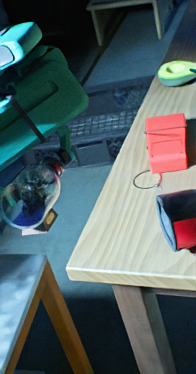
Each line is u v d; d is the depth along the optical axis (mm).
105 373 1687
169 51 1419
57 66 710
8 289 1127
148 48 3174
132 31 3384
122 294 1011
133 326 1061
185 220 845
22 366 1774
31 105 707
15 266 1171
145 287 1006
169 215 848
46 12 3387
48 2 3345
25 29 646
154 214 988
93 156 2441
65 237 2171
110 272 914
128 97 2695
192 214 849
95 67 3151
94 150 2422
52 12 3389
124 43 3290
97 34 3307
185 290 979
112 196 1050
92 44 3381
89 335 1803
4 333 1046
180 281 876
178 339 1716
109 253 943
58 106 719
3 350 1017
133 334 1077
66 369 1729
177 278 874
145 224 974
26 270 1155
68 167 2485
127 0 3135
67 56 3336
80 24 3488
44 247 2157
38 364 1766
